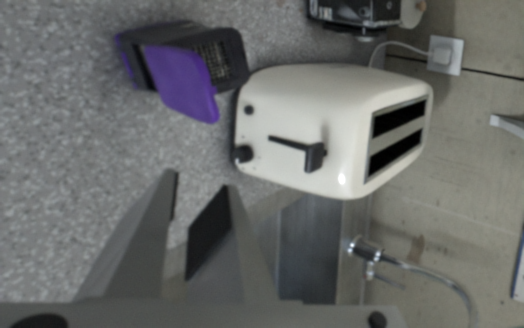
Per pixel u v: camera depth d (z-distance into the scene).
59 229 0.273
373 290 0.858
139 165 0.320
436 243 0.779
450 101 0.714
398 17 0.514
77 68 0.265
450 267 0.777
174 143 0.347
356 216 0.746
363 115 0.374
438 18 0.694
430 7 0.696
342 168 0.369
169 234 0.359
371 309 0.094
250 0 0.400
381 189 0.803
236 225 0.116
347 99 0.373
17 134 0.241
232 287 0.096
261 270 0.104
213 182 0.398
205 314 0.061
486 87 0.685
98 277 0.082
